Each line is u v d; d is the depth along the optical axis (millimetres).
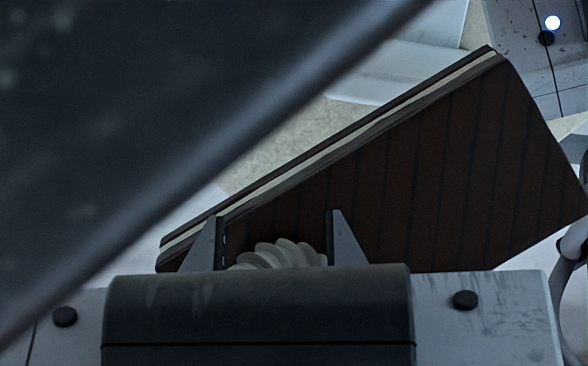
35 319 101
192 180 95
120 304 356
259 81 91
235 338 350
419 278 391
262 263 452
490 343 372
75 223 95
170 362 348
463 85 461
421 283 389
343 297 355
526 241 470
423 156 464
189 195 97
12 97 91
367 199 466
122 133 92
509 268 1865
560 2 611
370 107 820
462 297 382
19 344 380
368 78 720
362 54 92
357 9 89
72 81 91
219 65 90
